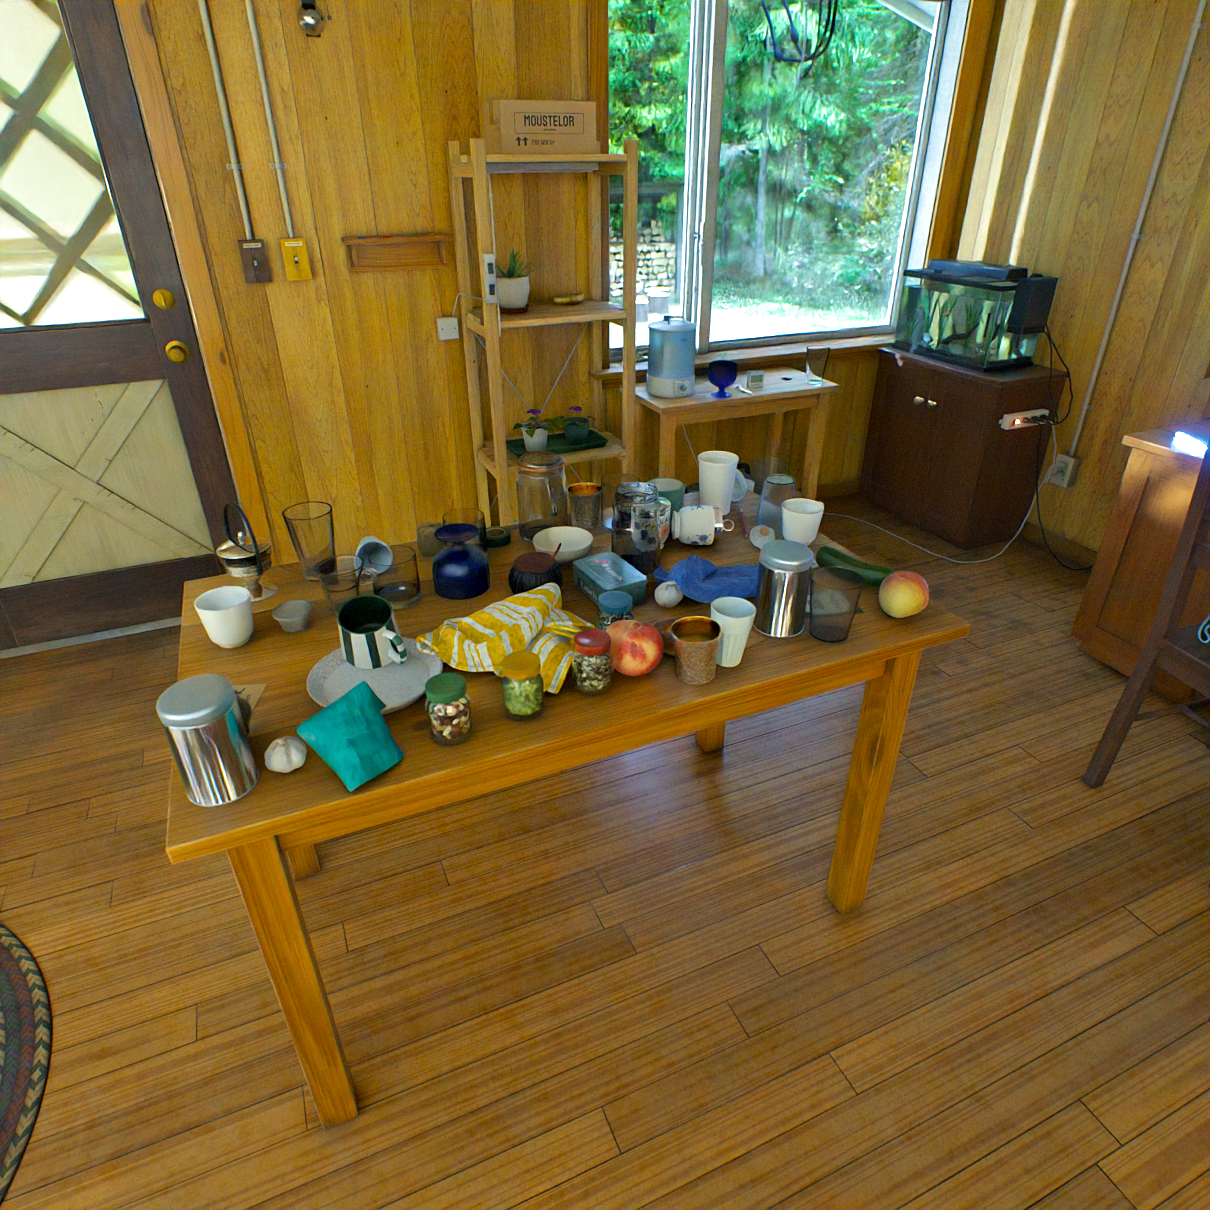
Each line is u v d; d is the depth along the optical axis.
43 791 2.055
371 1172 1.271
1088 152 2.814
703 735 2.165
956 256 3.426
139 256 2.299
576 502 1.668
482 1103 1.365
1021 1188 1.244
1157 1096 1.364
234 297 2.442
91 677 2.517
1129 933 1.656
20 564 2.544
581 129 2.357
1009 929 1.667
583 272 2.847
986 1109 1.349
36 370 2.323
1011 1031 1.471
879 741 1.466
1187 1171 1.261
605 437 2.983
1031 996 1.533
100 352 2.367
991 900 1.734
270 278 2.422
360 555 1.536
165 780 2.090
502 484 2.713
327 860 1.847
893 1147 1.298
